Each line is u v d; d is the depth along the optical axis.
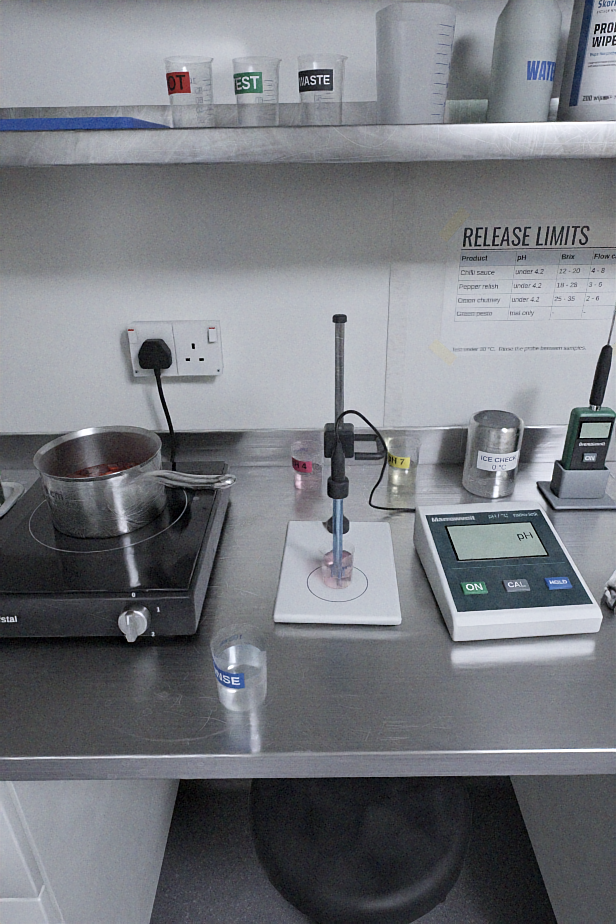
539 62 0.678
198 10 0.778
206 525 0.774
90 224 0.896
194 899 1.251
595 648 0.655
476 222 0.894
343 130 0.628
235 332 0.970
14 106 0.826
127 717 0.582
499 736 0.556
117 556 0.713
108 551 0.722
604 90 0.679
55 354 0.986
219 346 0.947
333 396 1.021
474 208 0.886
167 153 0.638
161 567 0.692
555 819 1.099
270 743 0.553
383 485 0.995
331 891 0.751
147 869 1.100
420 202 0.883
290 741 0.555
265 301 0.948
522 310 0.954
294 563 0.776
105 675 0.631
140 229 0.899
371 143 0.634
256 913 1.226
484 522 0.773
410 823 0.826
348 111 0.824
